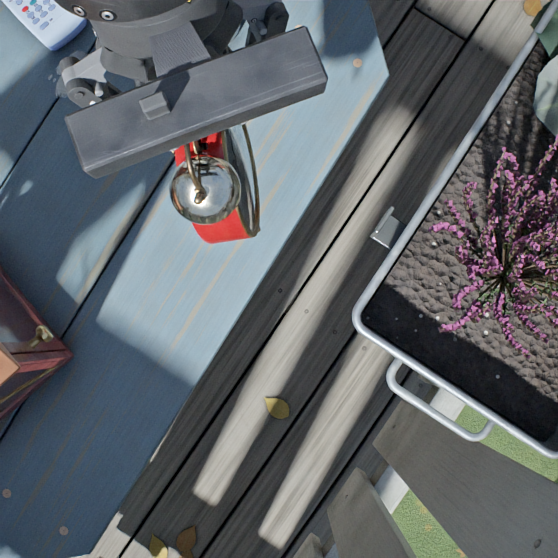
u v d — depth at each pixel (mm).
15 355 661
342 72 870
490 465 817
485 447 870
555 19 587
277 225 860
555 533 581
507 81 568
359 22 873
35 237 863
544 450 552
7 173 868
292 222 860
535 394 584
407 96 1598
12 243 863
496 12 1606
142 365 853
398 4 1609
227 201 558
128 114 401
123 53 439
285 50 402
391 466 1236
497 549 662
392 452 1289
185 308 856
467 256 517
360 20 873
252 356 1571
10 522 845
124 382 852
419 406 590
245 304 857
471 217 523
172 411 850
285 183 863
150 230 862
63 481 847
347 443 1558
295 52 402
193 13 418
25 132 870
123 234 862
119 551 1551
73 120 401
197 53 409
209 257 859
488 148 597
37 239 863
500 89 568
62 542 843
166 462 1560
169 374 852
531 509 651
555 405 585
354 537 1157
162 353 854
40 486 847
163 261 860
